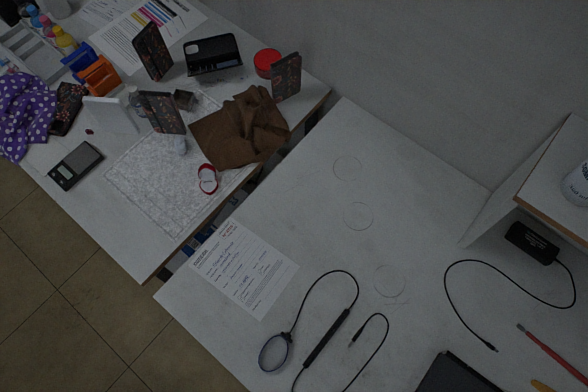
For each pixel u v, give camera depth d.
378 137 1.096
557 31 0.635
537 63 0.696
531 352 0.876
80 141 1.111
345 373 0.869
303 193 1.036
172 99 0.990
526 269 0.947
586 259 0.953
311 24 1.024
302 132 1.504
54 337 1.655
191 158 1.081
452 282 0.940
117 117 1.045
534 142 0.824
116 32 1.263
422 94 0.941
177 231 1.001
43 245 1.812
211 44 1.231
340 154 1.078
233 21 1.264
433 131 1.009
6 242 1.821
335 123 1.117
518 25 0.670
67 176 1.051
